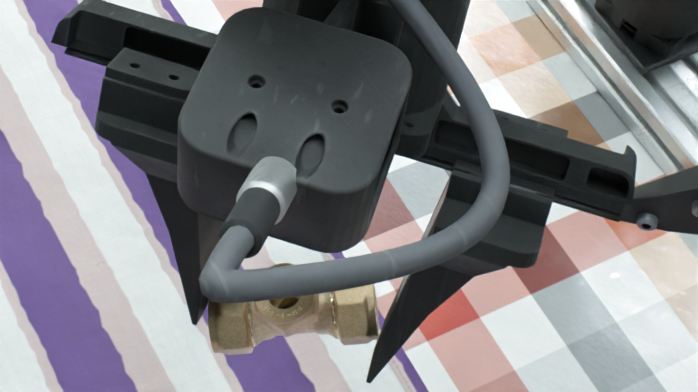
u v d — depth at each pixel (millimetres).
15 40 851
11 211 776
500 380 742
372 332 453
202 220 438
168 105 409
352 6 368
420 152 390
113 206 785
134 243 771
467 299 771
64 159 802
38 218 775
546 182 408
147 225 779
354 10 373
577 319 770
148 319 743
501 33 899
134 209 785
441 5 384
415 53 387
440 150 414
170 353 731
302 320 439
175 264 765
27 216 775
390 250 295
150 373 723
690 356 763
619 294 783
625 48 854
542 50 893
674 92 842
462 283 415
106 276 756
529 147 410
